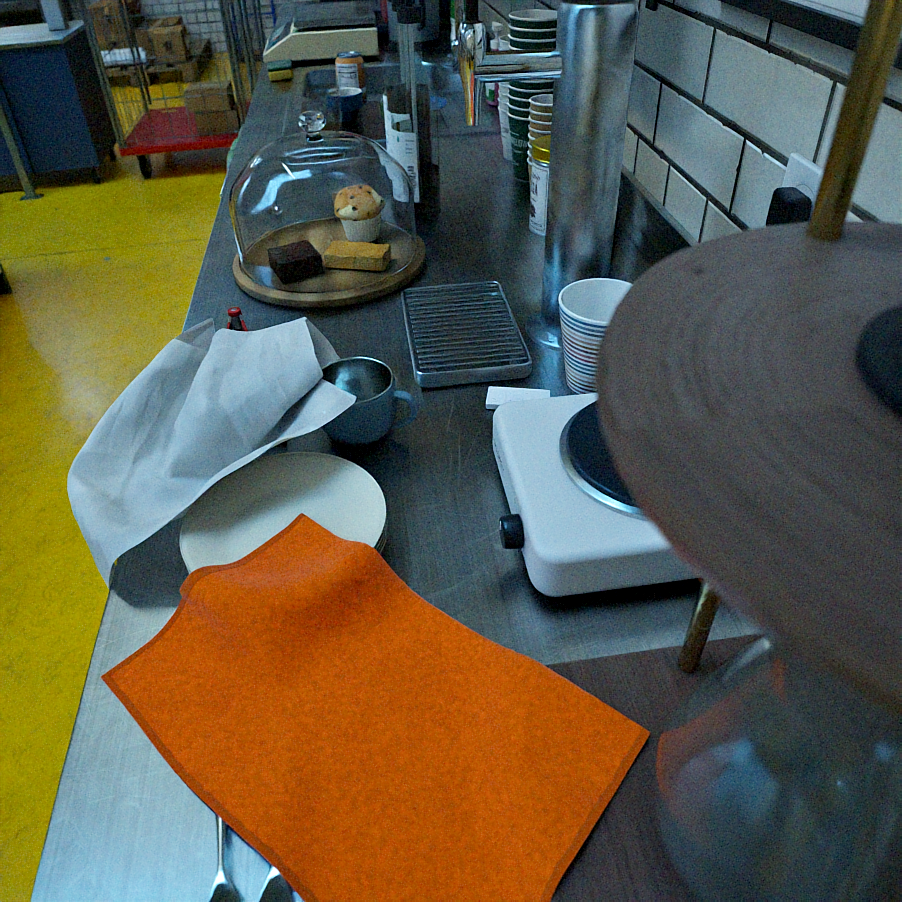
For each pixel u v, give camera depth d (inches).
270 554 23.00
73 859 16.84
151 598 22.95
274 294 37.10
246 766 18.44
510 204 47.12
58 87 142.87
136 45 165.02
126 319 110.27
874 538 6.60
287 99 69.03
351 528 23.85
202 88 150.31
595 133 27.70
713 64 31.43
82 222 140.86
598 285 30.21
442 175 51.58
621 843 16.14
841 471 7.32
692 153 34.56
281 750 18.78
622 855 15.94
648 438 7.80
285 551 23.09
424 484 26.77
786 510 6.92
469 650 20.83
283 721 19.48
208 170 161.61
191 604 21.54
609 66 26.18
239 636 20.76
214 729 19.32
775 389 8.43
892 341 8.82
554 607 22.35
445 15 100.11
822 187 11.16
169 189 153.15
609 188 29.36
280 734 19.16
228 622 20.88
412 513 25.63
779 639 6.35
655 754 17.74
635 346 9.20
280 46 78.93
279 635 20.76
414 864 16.65
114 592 23.16
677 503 7.03
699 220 34.71
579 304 30.44
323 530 23.64
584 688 19.21
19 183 160.38
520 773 17.39
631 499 21.87
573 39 25.91
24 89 142.08
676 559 21.56
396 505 25.96
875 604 6.03
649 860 15.83
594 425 24.64
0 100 140.19
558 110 27.94
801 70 25.25
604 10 25.03
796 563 6.41
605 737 18.00
